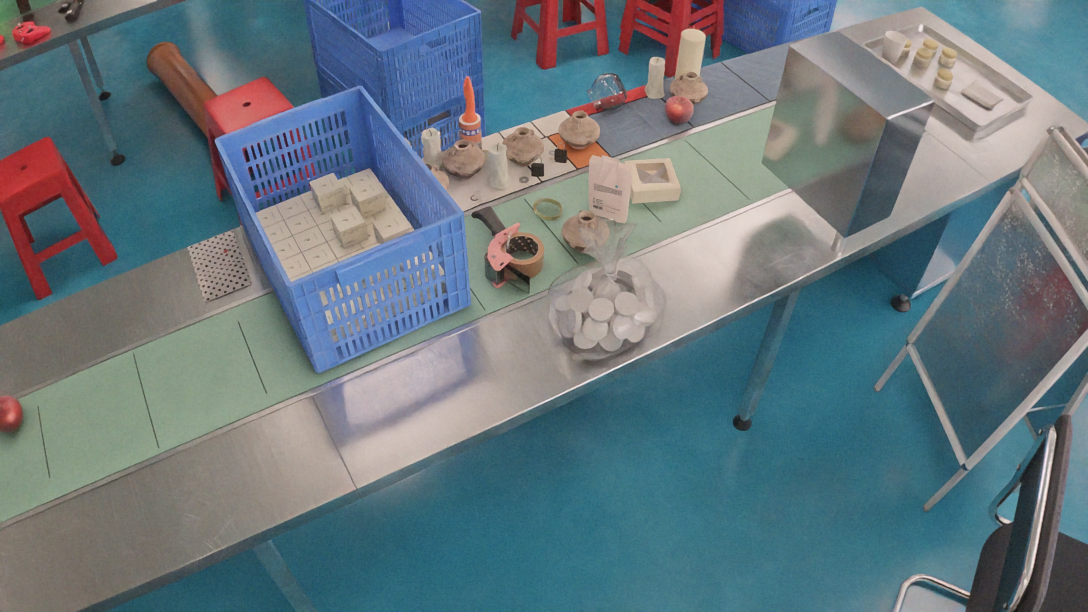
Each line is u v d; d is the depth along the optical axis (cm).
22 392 160.0
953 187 209.1
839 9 427.9
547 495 233.1
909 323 277.3
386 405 161.1
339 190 186.5
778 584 214.8
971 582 212.7
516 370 167.3
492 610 209.9
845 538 223.6
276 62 382.7
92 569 134.6
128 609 204.1
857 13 426.1
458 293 172.4
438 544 222.3
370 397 162.3
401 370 166.9
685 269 186.7
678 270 186.4
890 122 152.9
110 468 149.1
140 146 340.0
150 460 150.7
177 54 362.3
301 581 213.4
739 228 196.0
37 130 351.4
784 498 232.5
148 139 343.2
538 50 374.7
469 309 177.9
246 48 392.5
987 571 168.0
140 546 138.5
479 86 308.7
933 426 248.6
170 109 358.3
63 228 305.1
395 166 184.5
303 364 167.4
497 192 203.1
